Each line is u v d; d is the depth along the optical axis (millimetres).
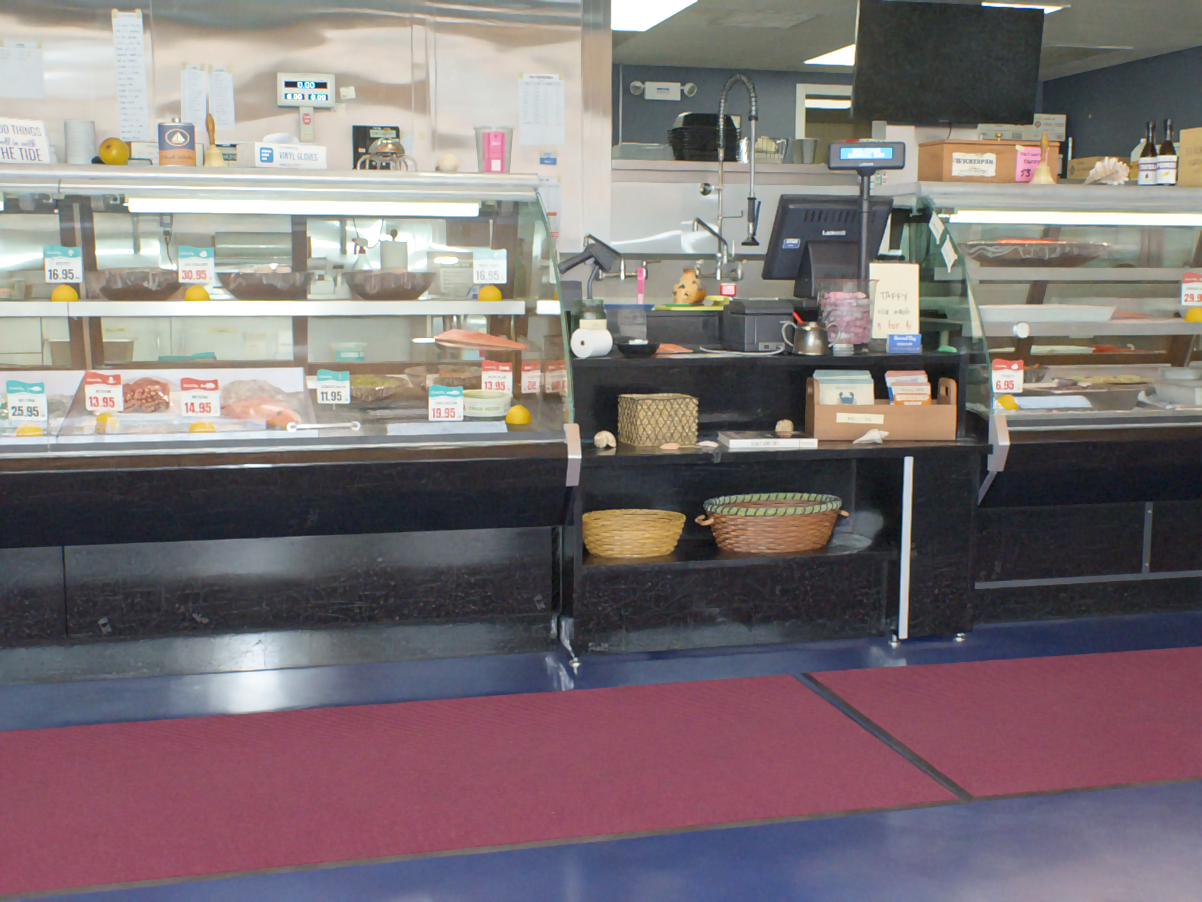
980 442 3891
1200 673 3690
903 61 6440
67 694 3488
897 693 3506
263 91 5931
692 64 10105
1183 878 2466
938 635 4084
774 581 3919
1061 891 2412
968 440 3935
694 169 6395
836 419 3908
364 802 2780
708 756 3049
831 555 3880
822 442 3875
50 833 2622
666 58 9818
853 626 3995
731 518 3865
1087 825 2698
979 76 6533
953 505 3930
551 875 2467
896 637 3983
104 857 2517
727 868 2498
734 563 3813
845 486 4186
